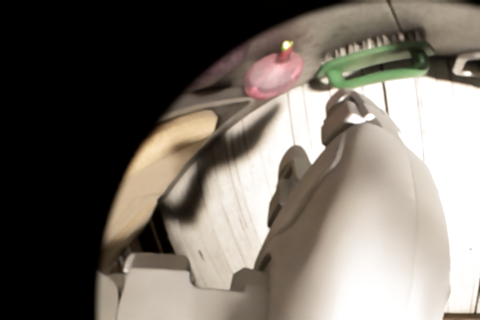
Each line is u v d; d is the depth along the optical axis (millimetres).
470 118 243
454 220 395
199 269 537
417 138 286
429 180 54
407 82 200
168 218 348
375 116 58
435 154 305
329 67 112
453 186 346
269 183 348
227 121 130
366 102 64
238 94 81
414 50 94
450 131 269
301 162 102
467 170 319
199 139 92
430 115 250
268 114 220
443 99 222
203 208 361
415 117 255
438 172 330
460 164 313
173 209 331
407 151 50
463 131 265
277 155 301
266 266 52
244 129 230
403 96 224
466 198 359
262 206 388
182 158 96
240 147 263
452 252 446
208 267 528
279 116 231
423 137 284
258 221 416
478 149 285
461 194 355
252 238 448
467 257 450
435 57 145
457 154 300
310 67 119
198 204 347
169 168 83
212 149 235
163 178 90
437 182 344
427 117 253
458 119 248
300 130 265
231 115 123
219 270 535
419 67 117
